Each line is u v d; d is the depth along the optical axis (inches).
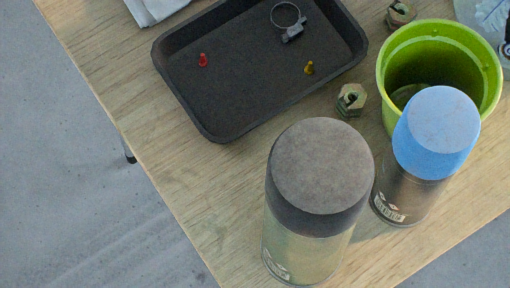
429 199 26.68
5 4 62.74
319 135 21.72
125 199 58.17
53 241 57.23
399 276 28.77
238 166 29.94
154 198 58.21
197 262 56.85
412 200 26.64
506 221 57.87
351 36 30.76
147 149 30.12
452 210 29.50
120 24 31.64
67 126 59.79
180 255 56.99
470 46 28.31
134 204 58.06
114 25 31.62
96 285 56.32
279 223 23.07
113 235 57.38
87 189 58.37
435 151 23.02
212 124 30.26
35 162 58.95
